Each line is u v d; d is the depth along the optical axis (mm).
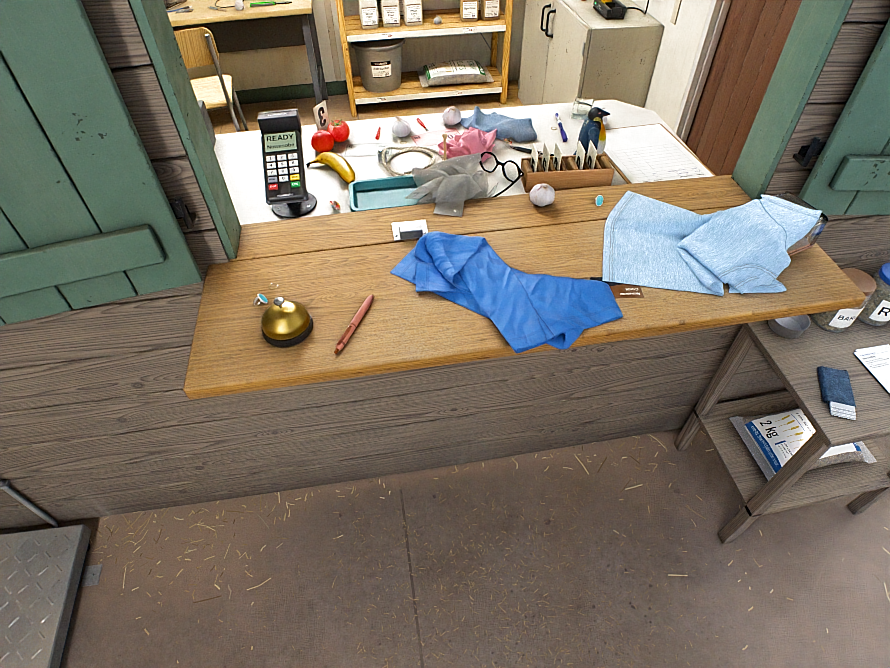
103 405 1245
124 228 831
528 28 3025
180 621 1451
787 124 990
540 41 2860
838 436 1101
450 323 888
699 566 1543
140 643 1411
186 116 808
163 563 1558
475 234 1045
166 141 815
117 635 1423
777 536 1596
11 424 1239
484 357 865
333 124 1339
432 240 978
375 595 1501
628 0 2528
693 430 1699
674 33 2236
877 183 997
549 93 2840
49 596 1410
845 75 921
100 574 1533
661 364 1517
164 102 771
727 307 909
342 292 939
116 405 1253
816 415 1137
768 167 1058
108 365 1150
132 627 1438
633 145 1346
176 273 920
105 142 731
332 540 1607
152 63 744
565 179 1194
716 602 1475
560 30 2559
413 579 1531
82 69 658
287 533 1622
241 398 1312
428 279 949
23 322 1022
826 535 1593
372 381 1349
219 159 1326
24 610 1384
